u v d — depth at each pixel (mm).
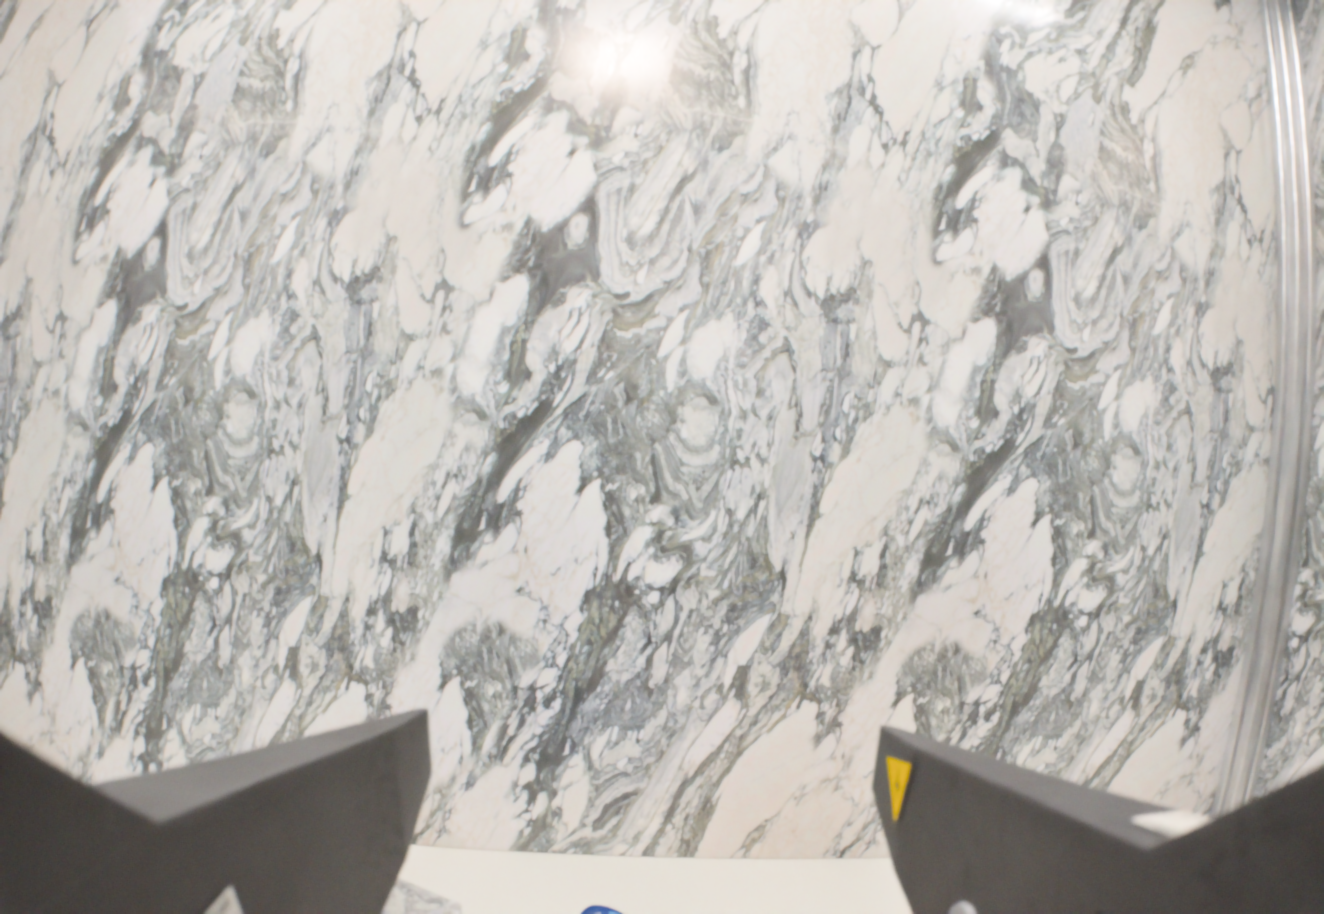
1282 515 621
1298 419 599
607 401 575
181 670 583
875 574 624
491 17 493
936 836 90
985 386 598
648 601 611
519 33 499
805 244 561
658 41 512
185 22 454
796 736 648
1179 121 557
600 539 597
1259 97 554
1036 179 562
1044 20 528
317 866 72
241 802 59
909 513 616
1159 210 575
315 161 505
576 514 591
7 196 465
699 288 562
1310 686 612
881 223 562
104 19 438
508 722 622
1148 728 682
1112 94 548
